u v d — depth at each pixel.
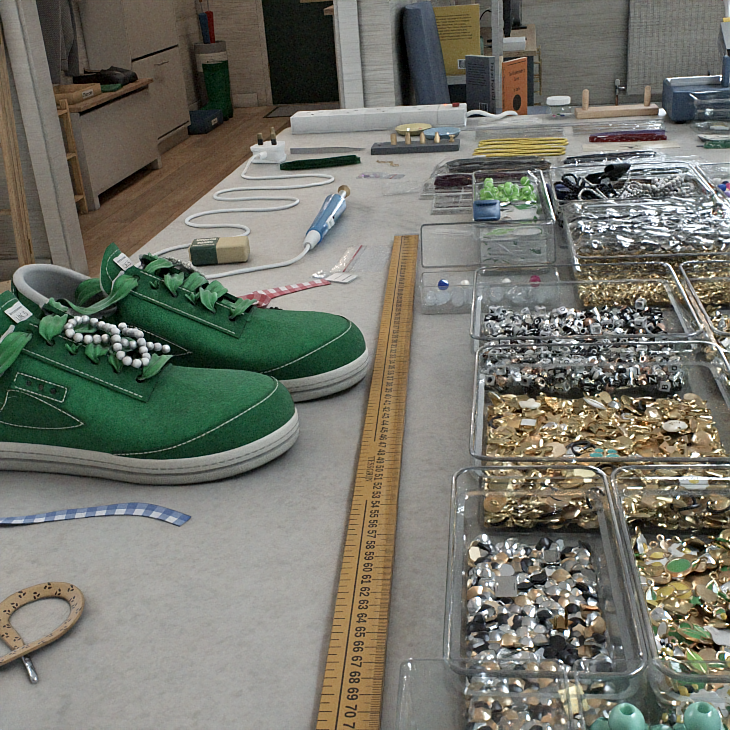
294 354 0.678
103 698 0.431
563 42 5.452
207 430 0.585
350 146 1.541
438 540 0.524
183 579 0.508
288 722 0.409
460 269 0.941
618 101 5.535
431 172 1.332
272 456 0.604
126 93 5.151
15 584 0.515
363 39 3.007
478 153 1.419
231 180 1.377
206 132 6.166
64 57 4.666
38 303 0.699
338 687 0.417
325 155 1.490
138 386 0.606
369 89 3.066
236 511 0.565
